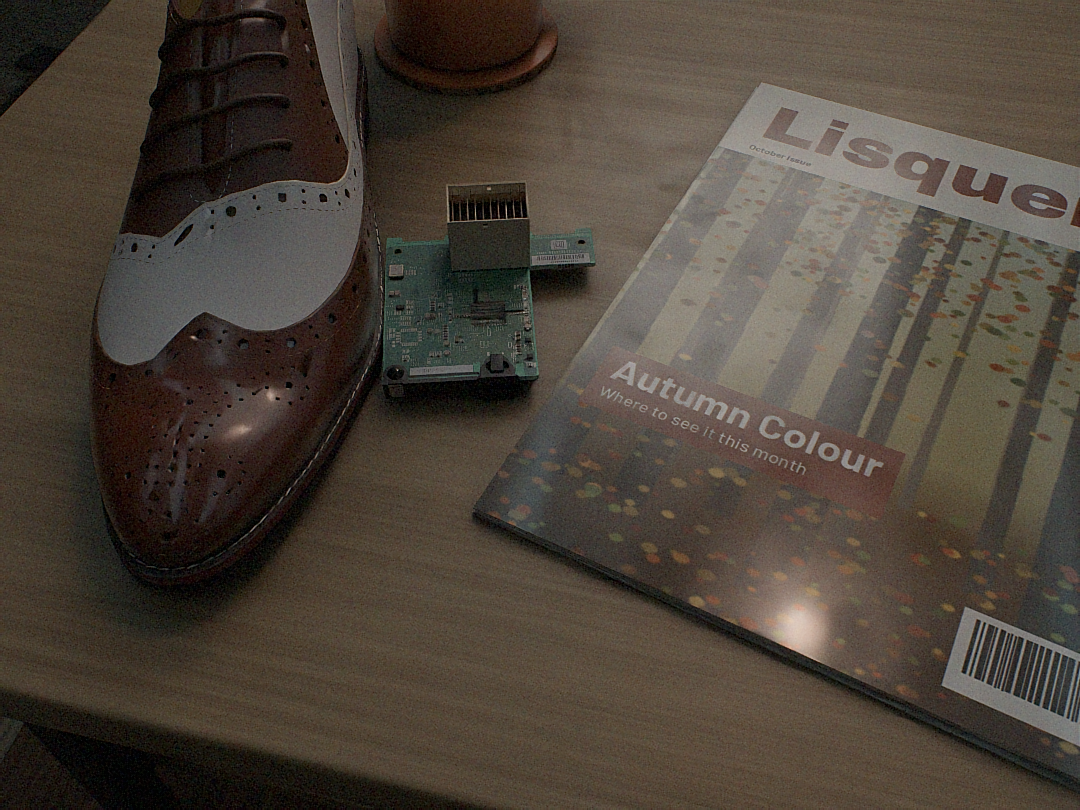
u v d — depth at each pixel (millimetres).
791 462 367
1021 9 559
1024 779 302
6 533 357
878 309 414
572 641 330
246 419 337
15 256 445
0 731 750
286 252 361
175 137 358
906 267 429
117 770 574
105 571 347
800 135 486
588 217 458
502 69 520
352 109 416
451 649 328
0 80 1268
